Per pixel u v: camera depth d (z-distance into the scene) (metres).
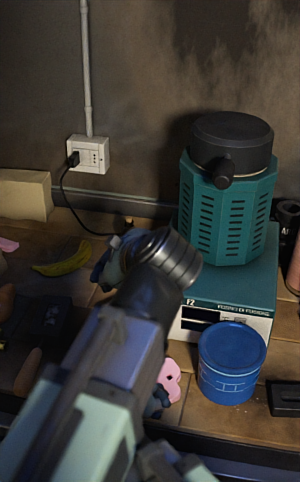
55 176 1.356
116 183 1.327
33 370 0.852
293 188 1.224
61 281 1.110
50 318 0.982
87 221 1.301
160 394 0.734
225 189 0.848
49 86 1.212
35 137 1.301
